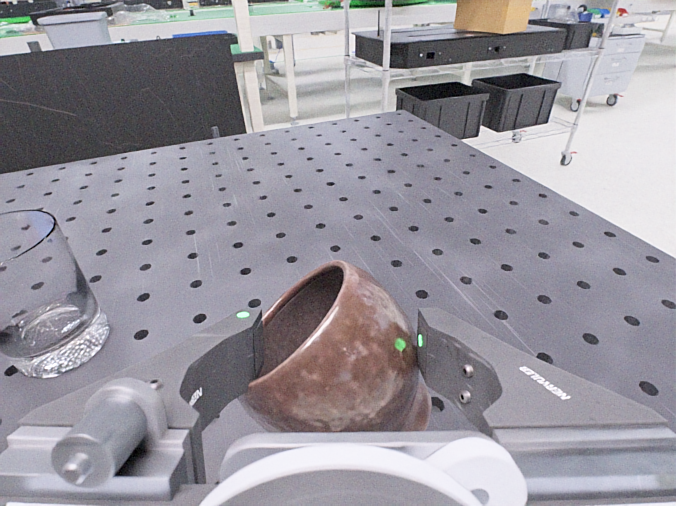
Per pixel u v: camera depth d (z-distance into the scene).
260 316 0.156
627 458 0.074
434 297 0.343
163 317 0.333
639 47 2.899
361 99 3.587
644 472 0.071
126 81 0.872
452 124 1.867
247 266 0.389
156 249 0.419
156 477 0.071
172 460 0.076
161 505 0.071
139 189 0.543
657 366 0.275
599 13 3.275
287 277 0.372
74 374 0.286
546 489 0.071
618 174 2.140
